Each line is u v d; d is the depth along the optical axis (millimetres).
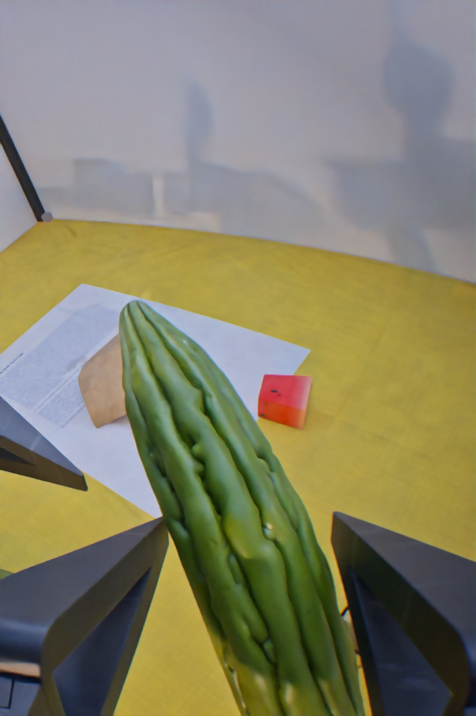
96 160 814
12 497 591
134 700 387
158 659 400
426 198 437
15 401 698
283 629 101
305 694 99
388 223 503
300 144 517
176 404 120
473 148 349
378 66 365
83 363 685
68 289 825
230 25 449
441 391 410
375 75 375
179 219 790
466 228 420
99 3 537
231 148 602
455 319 445
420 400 417
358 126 439
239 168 620
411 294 497
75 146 819
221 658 117
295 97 470
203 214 742
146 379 128
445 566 66
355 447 427
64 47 643
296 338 543
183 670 384
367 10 324
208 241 744
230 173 638
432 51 308
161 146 689
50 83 728
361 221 534
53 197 986
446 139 366
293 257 633
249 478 110
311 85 442
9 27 671
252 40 447
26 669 75
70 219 1007
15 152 936
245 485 110
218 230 745
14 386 720
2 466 192
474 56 279
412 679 74
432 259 486
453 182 395
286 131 518
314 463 440
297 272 610
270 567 103
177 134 649
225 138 595
